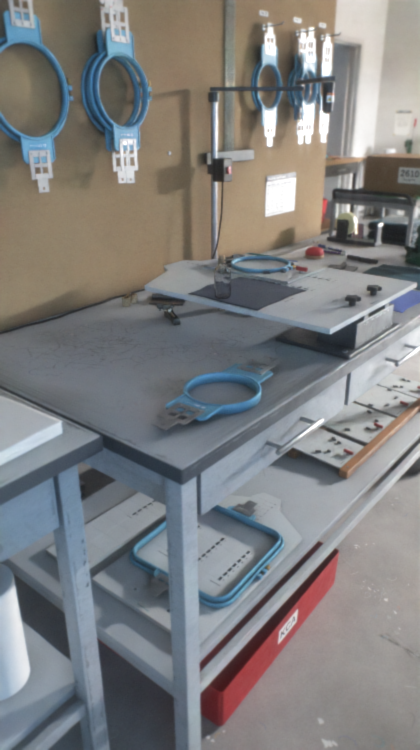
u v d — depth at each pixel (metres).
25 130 1.406
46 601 1.807
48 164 1.428
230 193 2.065
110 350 1.369
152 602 1.389
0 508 0.885
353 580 1.883
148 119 1.691
